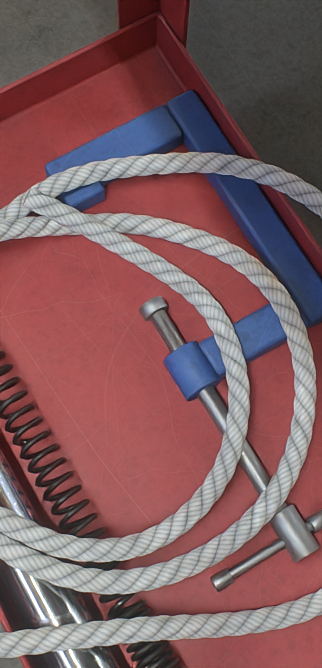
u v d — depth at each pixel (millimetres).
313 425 544
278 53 769
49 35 769
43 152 590
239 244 575
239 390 520
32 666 483
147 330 558
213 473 517
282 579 519
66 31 771
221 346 528
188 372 532
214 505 529
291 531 511
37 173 586
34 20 773
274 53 768
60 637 468
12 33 769
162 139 576
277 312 537
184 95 585
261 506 506
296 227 553
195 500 513
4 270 567
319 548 524
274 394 548
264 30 774
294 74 763
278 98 757
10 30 770
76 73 593
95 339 556
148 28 592
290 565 521
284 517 513
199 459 537
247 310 563
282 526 512
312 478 535
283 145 745
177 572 496
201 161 553
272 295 538
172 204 582
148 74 607
